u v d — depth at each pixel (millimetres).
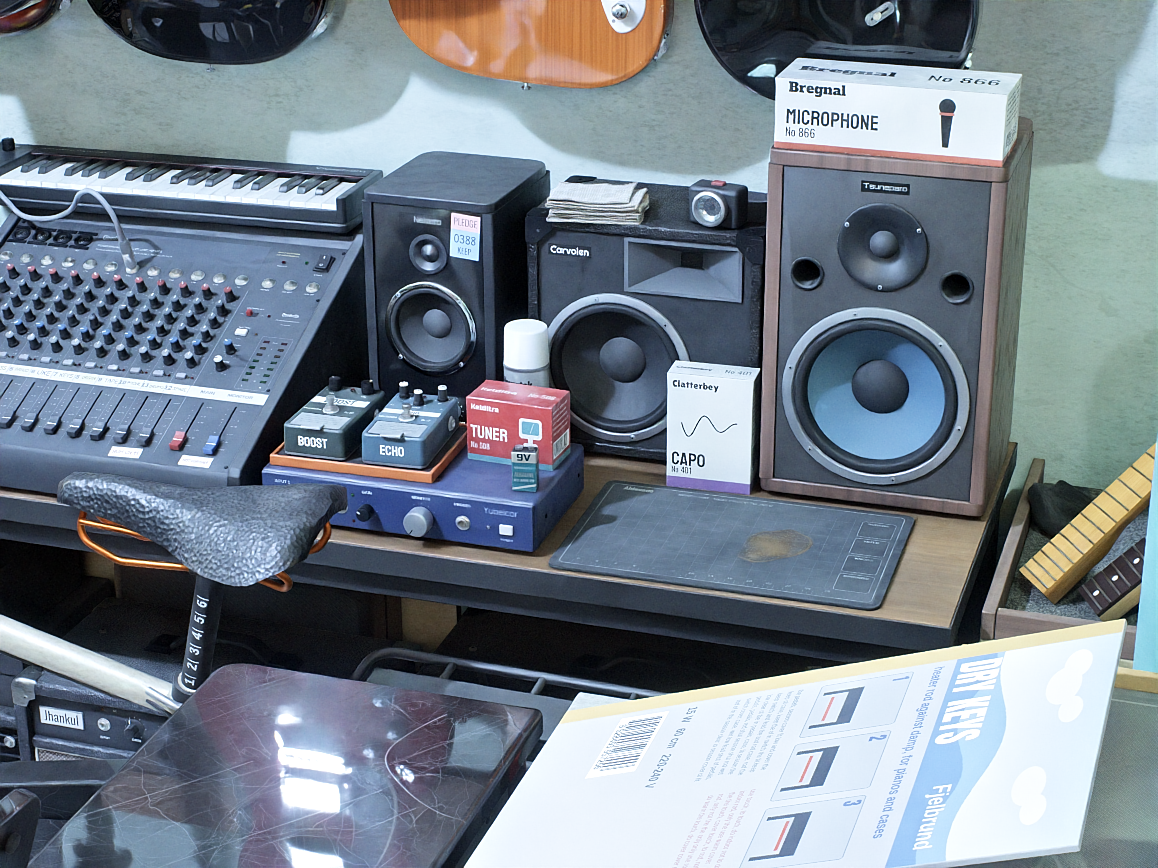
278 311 2534
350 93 2695
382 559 2319
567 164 2641
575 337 2493
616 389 2517
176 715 1608
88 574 3098
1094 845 1264
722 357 2436
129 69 2779
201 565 1947
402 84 2669
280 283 2569
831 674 1485
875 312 2304
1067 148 2448
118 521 2007
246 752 1560
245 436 2390
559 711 1988
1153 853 1256
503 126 2649
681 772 1419
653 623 2266
